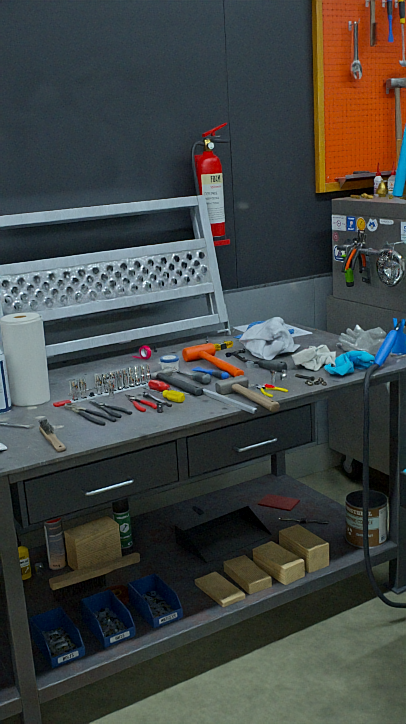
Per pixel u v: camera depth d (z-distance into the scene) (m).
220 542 3.033
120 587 2.723
